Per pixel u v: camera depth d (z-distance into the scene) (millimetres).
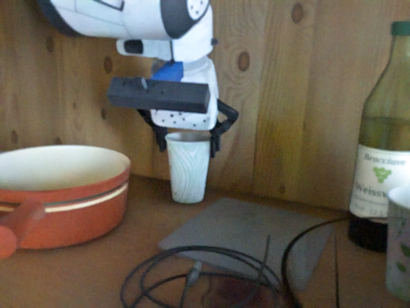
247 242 529
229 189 731
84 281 439
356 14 583
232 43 664
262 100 667
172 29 411
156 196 691
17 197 463
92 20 421
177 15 401
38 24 808
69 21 431
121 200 553
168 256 488
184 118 598
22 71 854
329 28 601
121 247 515
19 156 624
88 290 424
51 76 827
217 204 653
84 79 797
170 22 402
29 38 825
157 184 750
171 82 474
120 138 797
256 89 667
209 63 570
